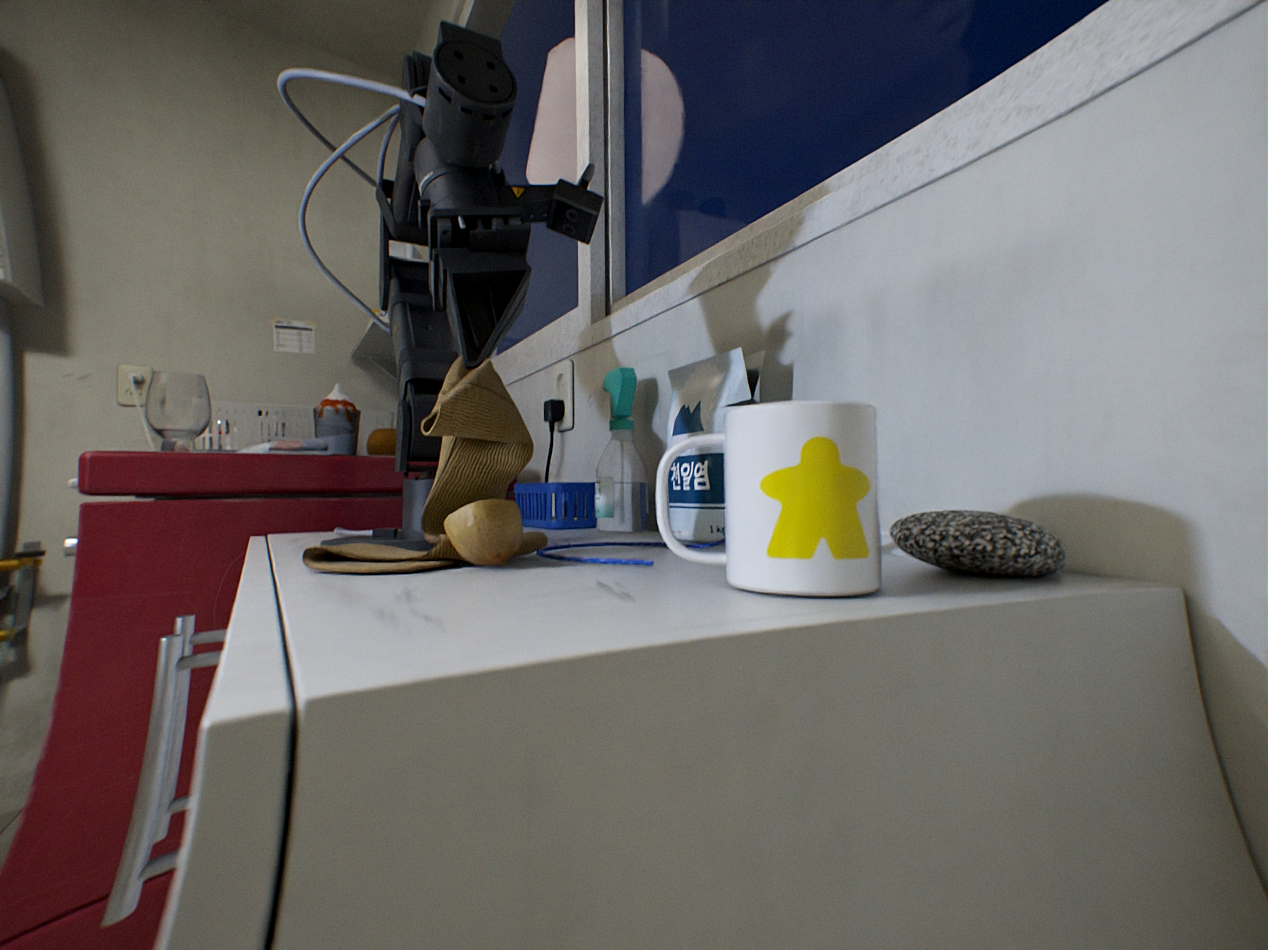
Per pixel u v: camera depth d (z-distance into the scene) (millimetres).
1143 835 359
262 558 607
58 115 2128
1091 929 333
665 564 485
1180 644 391
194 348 2210
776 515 333
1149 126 426
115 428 2113
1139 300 420
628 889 223
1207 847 378
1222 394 390
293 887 178
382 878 188
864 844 274
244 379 2268
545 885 209
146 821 490
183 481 985
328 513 1070
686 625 264
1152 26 431
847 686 275
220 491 1007
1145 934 349
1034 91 476
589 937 216
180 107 2245
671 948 230
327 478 1071
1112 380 429
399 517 1120
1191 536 398
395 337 710
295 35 2377
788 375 679
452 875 196
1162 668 382
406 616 293
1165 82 425
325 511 1068
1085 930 331
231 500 1011
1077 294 447
